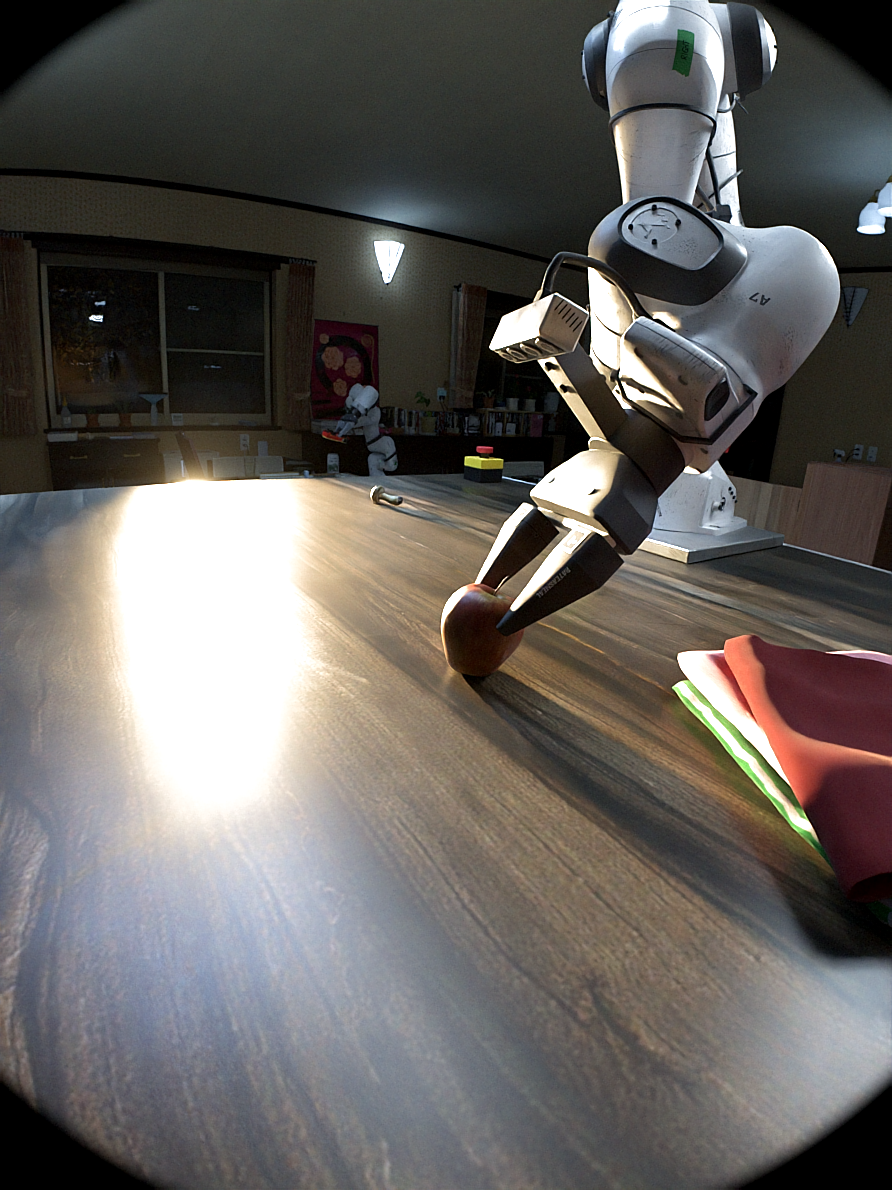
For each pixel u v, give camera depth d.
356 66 2.161
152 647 0.423
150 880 0.220
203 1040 0.162
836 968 0.192
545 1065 0.162
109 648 0.416
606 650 0.466
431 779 0.297
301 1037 0.166
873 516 1.330
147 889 0.216
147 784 0.276
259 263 4.034
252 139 2.911
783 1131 0.136
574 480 0.397
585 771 0.310
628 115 0.461
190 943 0.195
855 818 0.224
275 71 2.190
